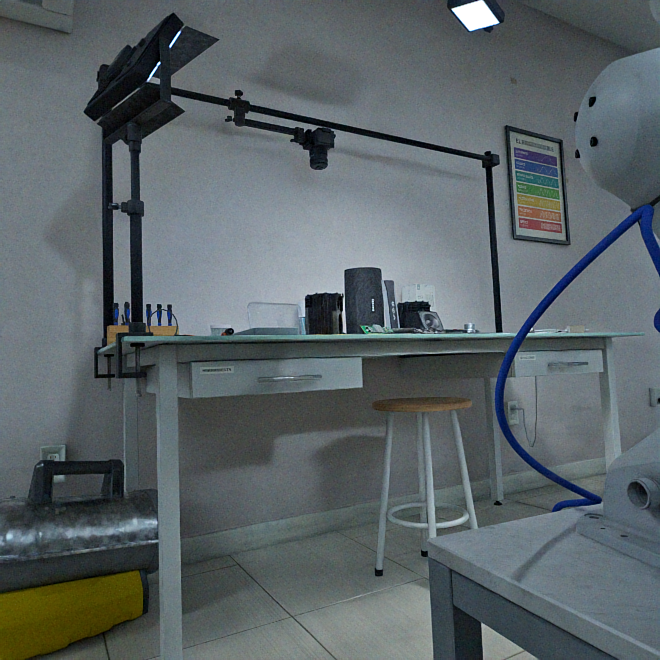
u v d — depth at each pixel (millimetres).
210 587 1624
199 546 1848
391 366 2326
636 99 358
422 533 1803
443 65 2633
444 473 2421
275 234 2105
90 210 1777
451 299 2530
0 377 1613
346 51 2350
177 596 1131
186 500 1851
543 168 2929
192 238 1939
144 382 1816
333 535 2071
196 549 1842
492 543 444
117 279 1801
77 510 1348
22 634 1202
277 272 2095
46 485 1347
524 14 2973
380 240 2354
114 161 1828
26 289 1666
